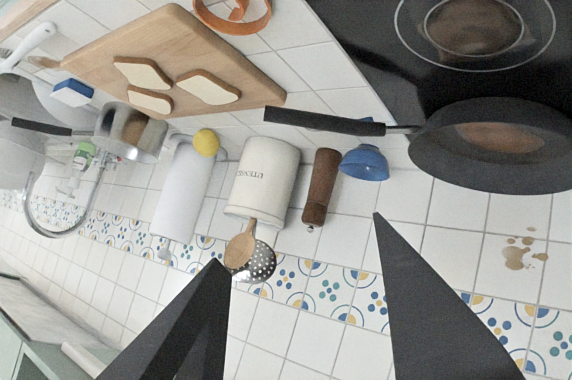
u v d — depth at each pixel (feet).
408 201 2.255
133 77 2.029
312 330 2.400
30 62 2.473
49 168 5.920
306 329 2.429
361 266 2.337
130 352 0.354
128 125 2.694
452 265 1.968
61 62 2.228
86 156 4.283
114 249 4.087
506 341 1.655
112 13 1.652
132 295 3.659
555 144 1.389
